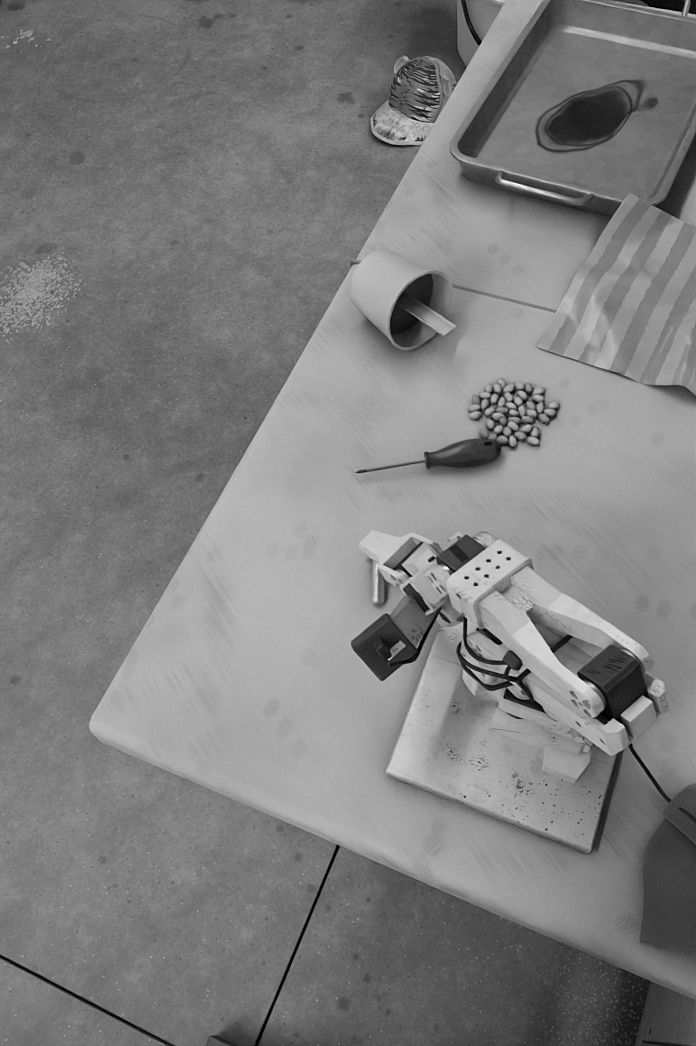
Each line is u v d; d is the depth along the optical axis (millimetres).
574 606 563
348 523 851
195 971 1340
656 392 904
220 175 2233
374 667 641
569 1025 1273
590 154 1083
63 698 1569
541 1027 1274
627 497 845
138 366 1939
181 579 833
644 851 689
